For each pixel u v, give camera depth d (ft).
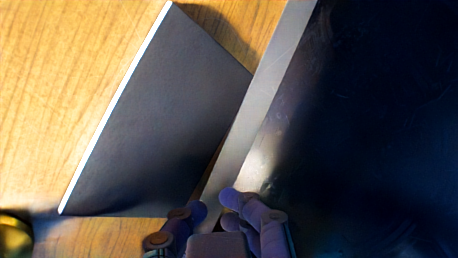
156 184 1.039
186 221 0.416
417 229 0.530
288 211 0.709
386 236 0.564
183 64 0.894
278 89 0.773
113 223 1.004
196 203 0.461
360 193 0.609
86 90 0.728
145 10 0.753
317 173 0.676
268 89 0.798
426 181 0.533
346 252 0.608
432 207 0.520
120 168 0.882
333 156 0.658
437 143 0.529
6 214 0.684
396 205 0.561
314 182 0.678
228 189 0.459
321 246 0.645
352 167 0.627
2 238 0.661
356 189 0.615
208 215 0.873
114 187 0.896
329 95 0.682
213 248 0.185
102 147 0.801
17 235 0.694
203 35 0.901
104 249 1.023
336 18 0.694
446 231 0.499
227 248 0.184
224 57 1.017
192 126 1.051
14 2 0.527
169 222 0.401
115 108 0.780
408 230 0.540
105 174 0.848
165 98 0.899
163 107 0.909
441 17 0.548
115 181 0.889
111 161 0.845
